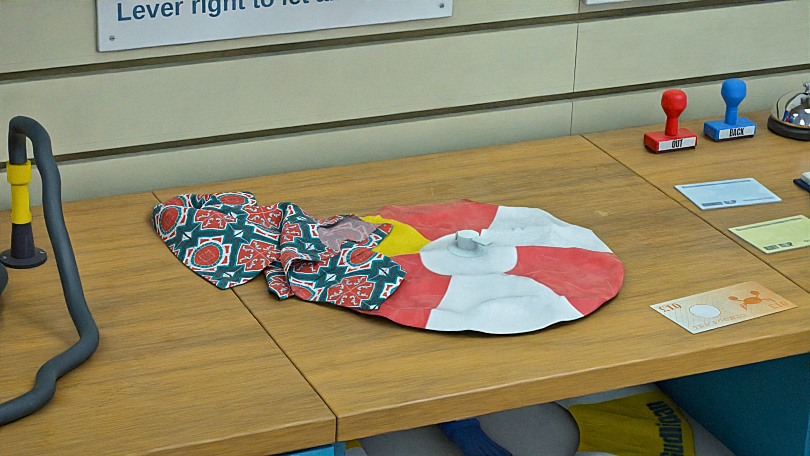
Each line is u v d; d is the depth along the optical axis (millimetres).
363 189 2144
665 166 2237
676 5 2359
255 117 2165
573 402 2139
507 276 1899
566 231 2022
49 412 1653
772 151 2294
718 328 1845
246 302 1867
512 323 1826
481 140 2301
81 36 2045
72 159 2108
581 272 1936
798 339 1851
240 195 2110
